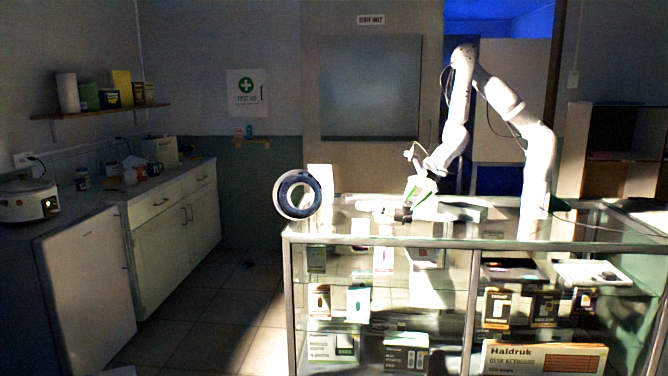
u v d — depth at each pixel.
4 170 1.911
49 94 2.184
